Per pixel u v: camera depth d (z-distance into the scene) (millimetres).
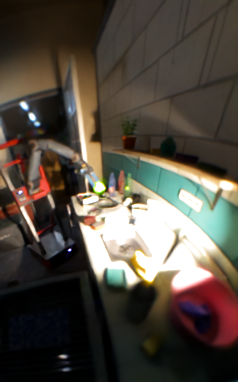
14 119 2172
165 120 362
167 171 573
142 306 430
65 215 2672
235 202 301
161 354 465
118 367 473
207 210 450
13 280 1973
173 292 437
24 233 2116
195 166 317
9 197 1917
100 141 1263
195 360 429
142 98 374
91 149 1386
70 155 734
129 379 448
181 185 531
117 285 620
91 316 576
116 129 800
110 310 574
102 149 1308
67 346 623
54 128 4101
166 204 718
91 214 963
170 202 685
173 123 339
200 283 489
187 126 293
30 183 1081
